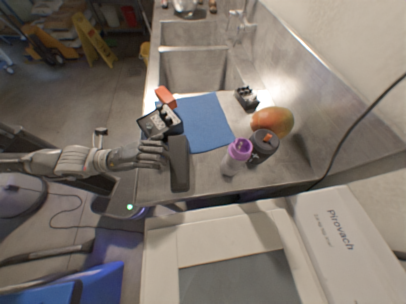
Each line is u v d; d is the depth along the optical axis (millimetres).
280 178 439
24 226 1089
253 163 433
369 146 308
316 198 348
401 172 276
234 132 524
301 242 354
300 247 336
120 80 2045
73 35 2100
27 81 1951
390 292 244
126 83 2016
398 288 242
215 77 999
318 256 320
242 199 1020
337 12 357
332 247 308
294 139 519
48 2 2286
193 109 575
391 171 290
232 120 554
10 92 1828
